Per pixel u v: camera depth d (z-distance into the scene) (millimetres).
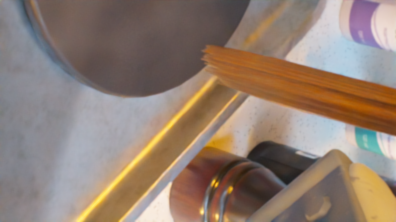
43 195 485
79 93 487
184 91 548
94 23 465
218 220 543
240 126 603
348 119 351
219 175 551
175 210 565
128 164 526
